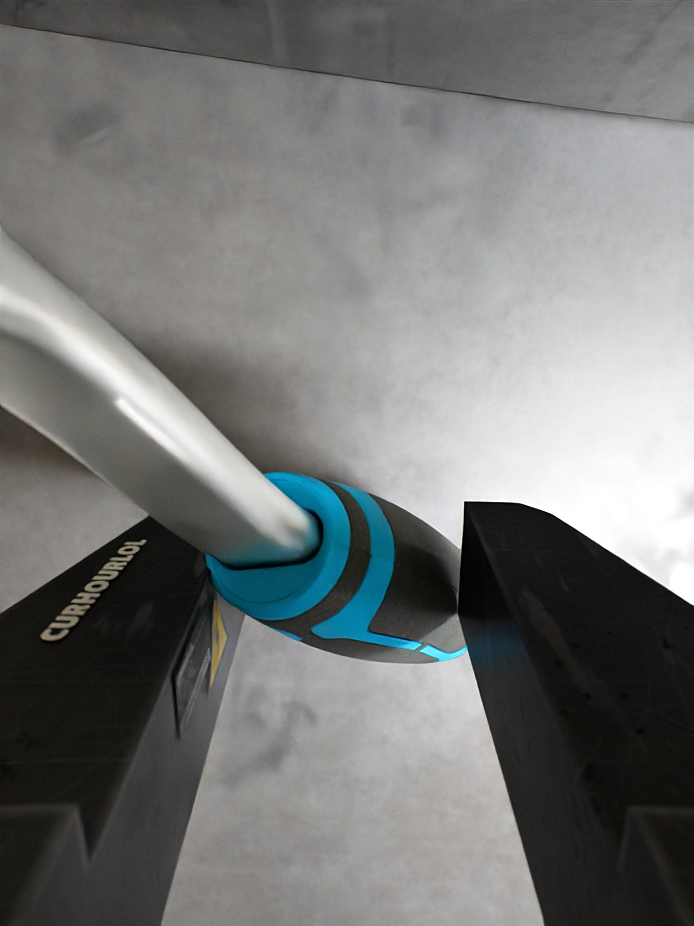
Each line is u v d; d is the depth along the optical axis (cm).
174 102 18.3
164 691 7.2
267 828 20.4
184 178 18.5
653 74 16.4
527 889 20.9
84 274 18.7
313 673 20.0
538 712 7.2
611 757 6.2
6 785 5.9
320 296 18.9
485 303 19.1
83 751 6.3
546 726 6.9
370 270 18.9
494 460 19.5
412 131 18.6
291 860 20.5
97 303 18.8
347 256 18.9
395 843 20.6
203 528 8.1
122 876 5.9
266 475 9.7
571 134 18.7
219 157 18.5
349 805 20.4
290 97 18.4
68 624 8.2
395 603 10.3
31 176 18.4
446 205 18.8
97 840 5.4
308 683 20.0
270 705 20.0
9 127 18.3
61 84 18.2
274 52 17.4
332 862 20.6
